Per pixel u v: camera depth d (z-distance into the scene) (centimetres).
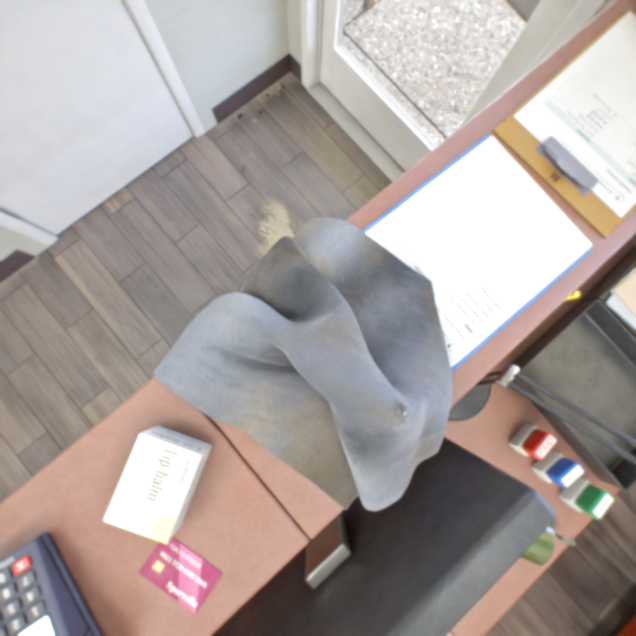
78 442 41.9
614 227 48.2
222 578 40.5
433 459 51.7
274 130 163.3
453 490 42.0
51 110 110.1
